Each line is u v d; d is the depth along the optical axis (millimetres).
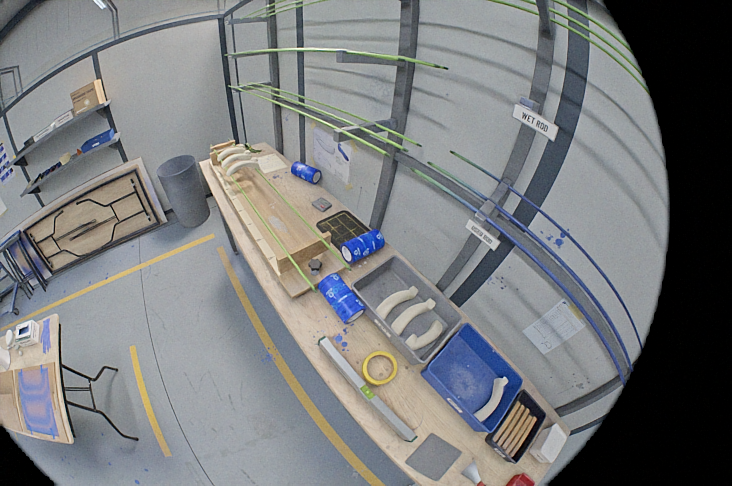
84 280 1617
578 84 145
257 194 1065
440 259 713
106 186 1735
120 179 1802
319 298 702
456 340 535
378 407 395
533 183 349
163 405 941
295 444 842
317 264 701
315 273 724
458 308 621
